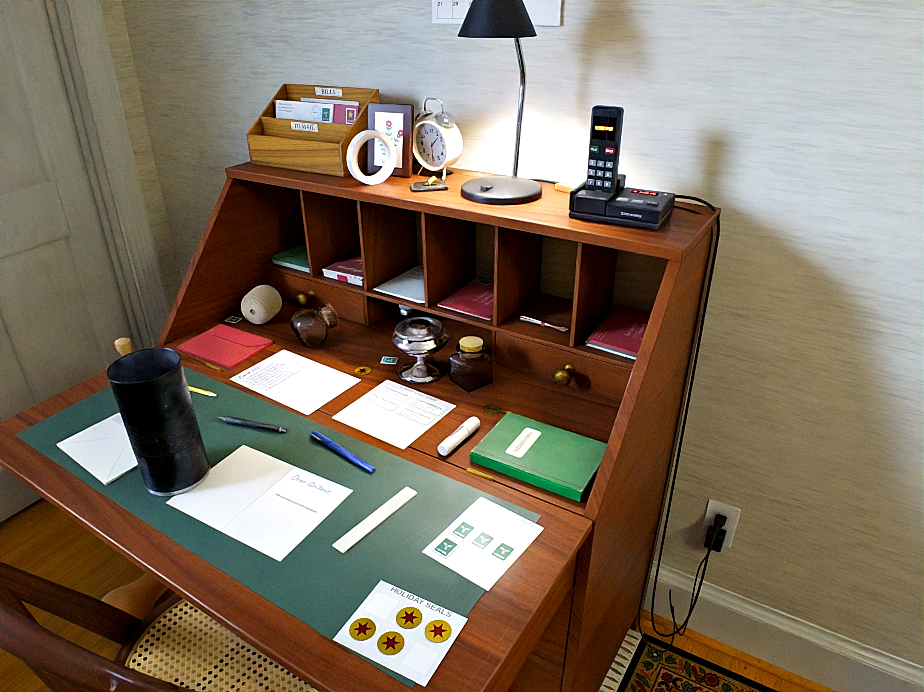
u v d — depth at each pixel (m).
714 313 1.243
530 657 1.136
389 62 1.395
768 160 1.077
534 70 1.230
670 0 1.052
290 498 0.958
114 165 1.885
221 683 1.029
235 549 0.871
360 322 1.450
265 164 1.419
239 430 1.106
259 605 0.791
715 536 1.415
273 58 1.566
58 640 0.600
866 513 1.242
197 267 1.398
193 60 1.720
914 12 0.884
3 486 1.931
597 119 1.021
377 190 1.230
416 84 1.383
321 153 1.325
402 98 1.417
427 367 1.249
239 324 1.457
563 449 1.023
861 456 1.201
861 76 0.954
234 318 1.481
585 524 0.905
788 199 1.085
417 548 0.870
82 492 0.972
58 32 1.704
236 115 1.720
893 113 0.951
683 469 1.432
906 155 0.965
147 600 1.619
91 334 2.070
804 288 1.132
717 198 1.149
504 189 1.157
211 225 1.406
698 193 1.164
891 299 1.062
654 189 1.204
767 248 1.138
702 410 1.345
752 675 1.503
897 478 1.180
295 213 1.603
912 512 1.190
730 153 1.105
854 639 1.374
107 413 1.154
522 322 1.265
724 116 1.085
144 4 1.732
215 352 1.335
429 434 1.092
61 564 1.821
